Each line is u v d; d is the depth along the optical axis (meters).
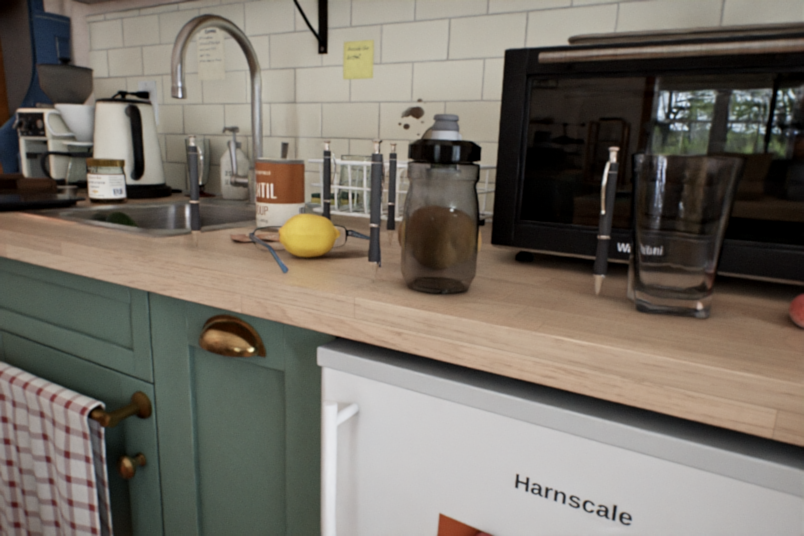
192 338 0.676
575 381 0.405
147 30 1.442
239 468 0.686
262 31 1.257
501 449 0.445
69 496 0.756
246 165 1.300
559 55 0.553
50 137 1.352
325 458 0.483
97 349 0.785
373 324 0.487
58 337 0.832
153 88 1.462
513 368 0.428
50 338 0.844
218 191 1.414
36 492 0.826
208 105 1.380
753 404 0.350
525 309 0.475
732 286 0.592
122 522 0.846
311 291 0.516
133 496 0.803
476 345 0.440
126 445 0.789
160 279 0.624
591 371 0.398
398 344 0.478
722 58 0.523
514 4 0.971
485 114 1.031
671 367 0.371
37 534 0.848
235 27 1.042
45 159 1.287
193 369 0.696
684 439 0.376
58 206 1.051
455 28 1.032
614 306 0.495
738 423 0.356
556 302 0.501
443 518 0.485
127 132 1.235
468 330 0.442
